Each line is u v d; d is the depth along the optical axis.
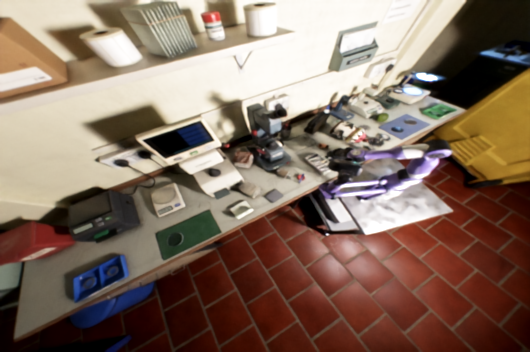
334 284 1.160
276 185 0.812
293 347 0.992
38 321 0.557
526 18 1.438
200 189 0.825
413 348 0.961
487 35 1.644
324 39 0.667
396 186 0.701
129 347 1.035
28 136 0.479
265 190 0.799
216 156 0.564
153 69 0.342
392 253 1.251
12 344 1.077
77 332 1.093
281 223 1.433
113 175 0.756
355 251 1.272
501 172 1.266
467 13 1.658
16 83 0.286
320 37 0.650
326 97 1.029
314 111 1.081
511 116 1.167
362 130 0.845
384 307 1.073
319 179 0.817
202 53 0.365
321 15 0.578
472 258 1.200
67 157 0.585
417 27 0.859
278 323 1.059
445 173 1.625
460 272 1.156
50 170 0.597
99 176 0.724
